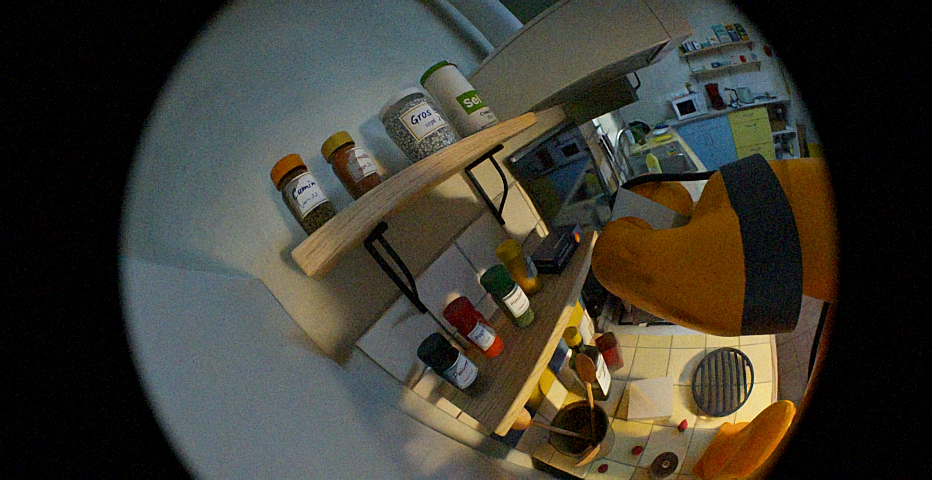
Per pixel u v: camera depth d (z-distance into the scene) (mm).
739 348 245
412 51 346
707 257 68
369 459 75
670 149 1183
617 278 145
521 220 467
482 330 272
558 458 377
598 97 647
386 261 294
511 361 269
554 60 250
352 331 252
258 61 137
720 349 284
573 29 192
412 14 349
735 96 872
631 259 123
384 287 288
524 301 294
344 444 72
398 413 218
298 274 216
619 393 430
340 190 259
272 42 141
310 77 215
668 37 114
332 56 234
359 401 154
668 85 1552
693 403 263
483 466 204
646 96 1878
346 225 135
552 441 317
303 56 196
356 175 196
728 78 789
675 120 1677
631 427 335
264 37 123
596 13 151
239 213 164
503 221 415
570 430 389
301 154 221
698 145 1536
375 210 150
